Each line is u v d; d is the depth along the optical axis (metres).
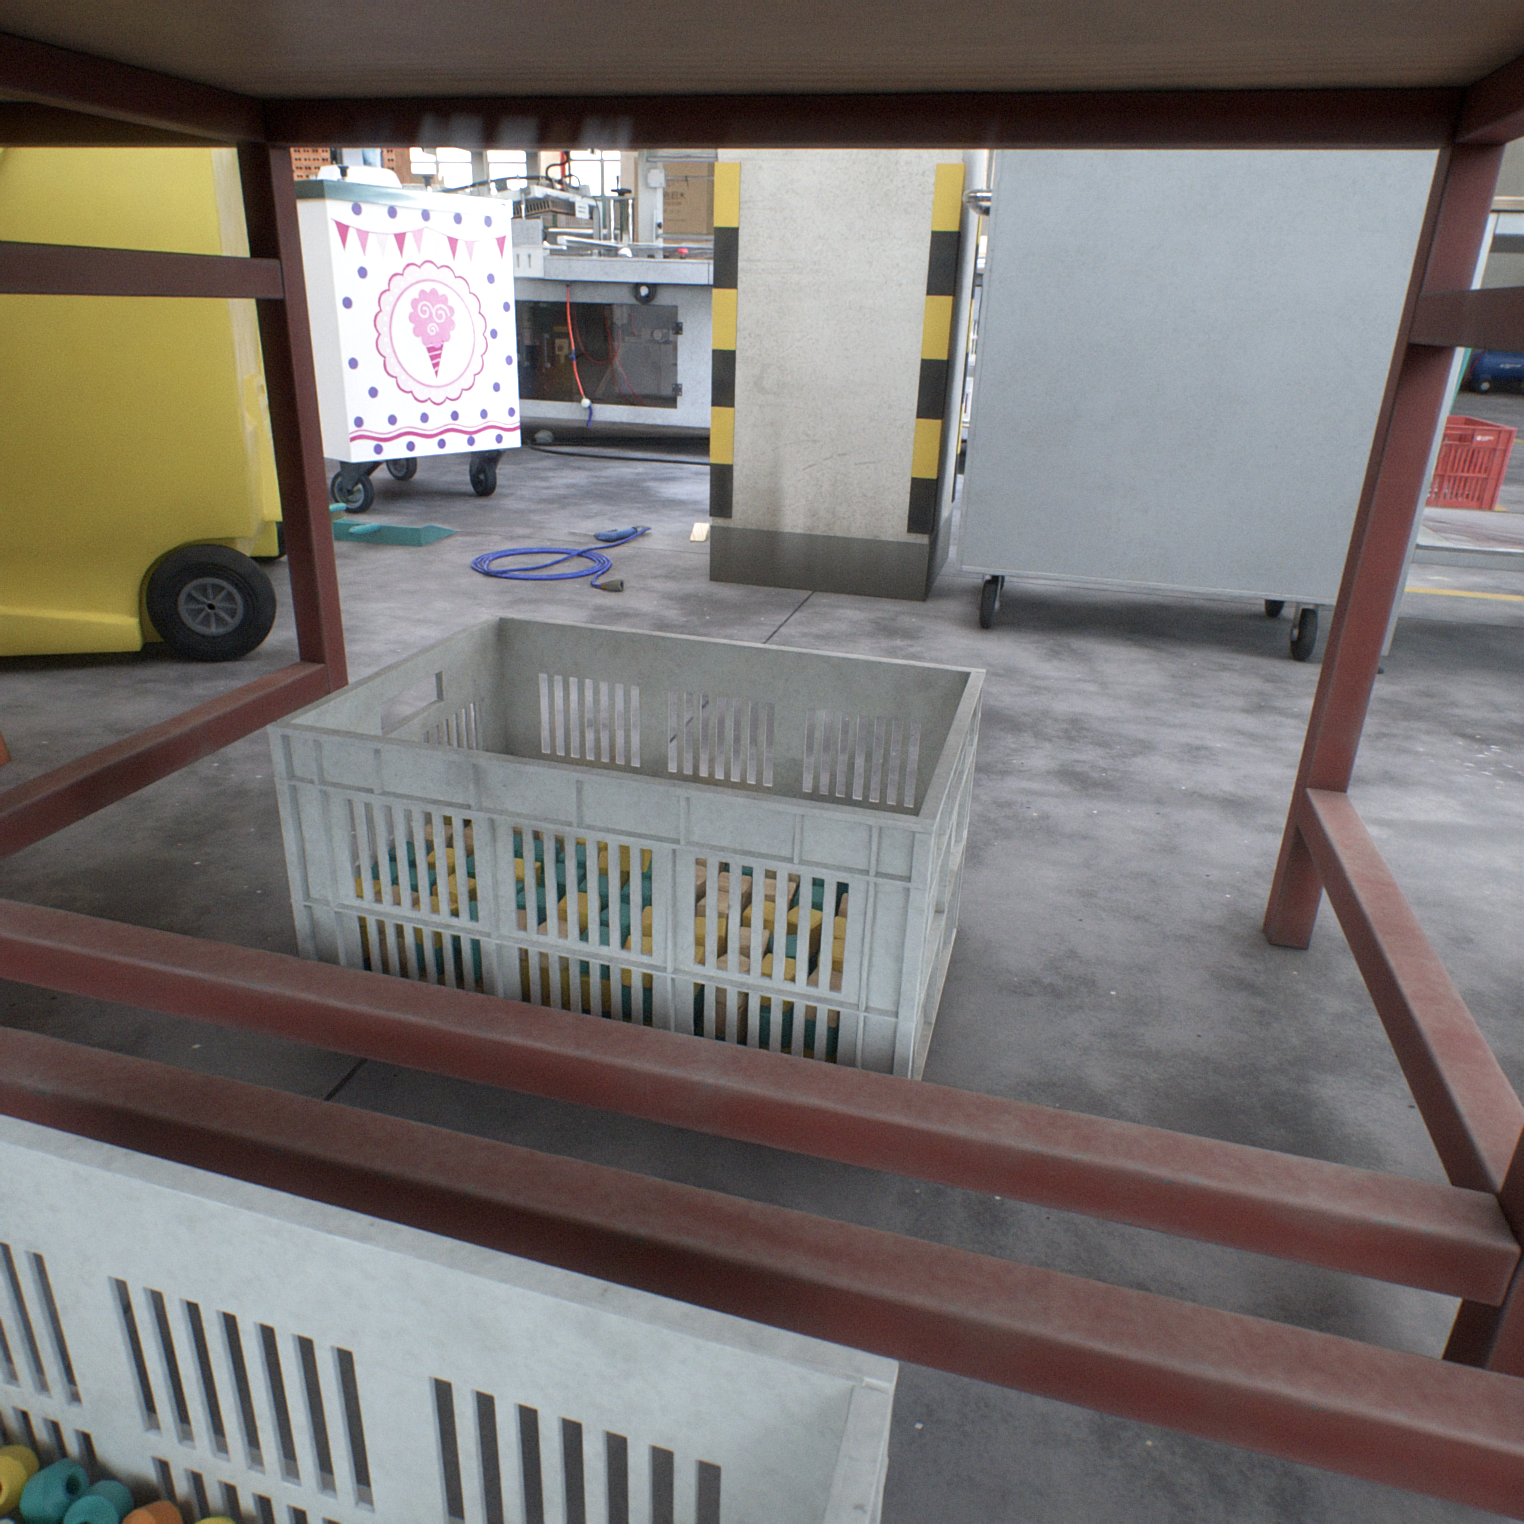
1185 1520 0.601
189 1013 0.749
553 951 0.853
